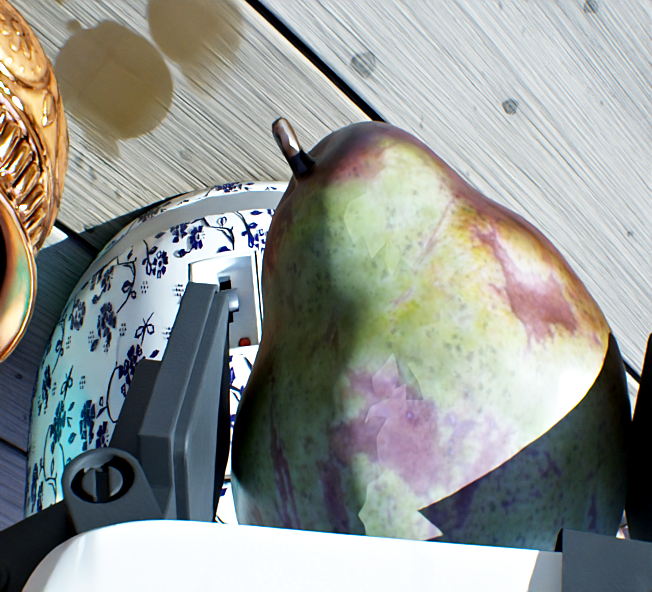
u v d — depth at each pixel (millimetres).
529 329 169
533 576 113
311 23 471
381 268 172
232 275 471
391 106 508
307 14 468
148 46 466
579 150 540
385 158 177
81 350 474
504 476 165
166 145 505
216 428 177
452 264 171
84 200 519
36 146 372
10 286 375
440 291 169
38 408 497
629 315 631
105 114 487
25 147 366
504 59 497
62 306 564
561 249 586
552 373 168
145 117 492
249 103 495
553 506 168
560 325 172
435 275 170
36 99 372
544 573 113
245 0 462
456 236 173
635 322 636
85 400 453
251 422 182
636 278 610
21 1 442
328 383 170
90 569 112
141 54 469
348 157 178
